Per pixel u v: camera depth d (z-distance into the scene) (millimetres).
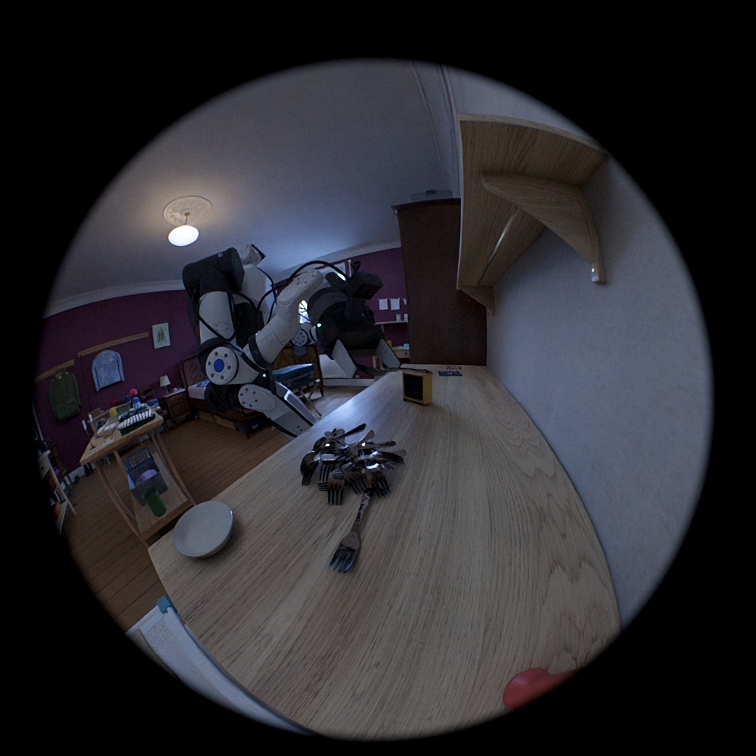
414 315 1421
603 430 173
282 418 658
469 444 408
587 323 205
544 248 285
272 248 2495
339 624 111
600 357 182
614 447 141
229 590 123
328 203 1617
